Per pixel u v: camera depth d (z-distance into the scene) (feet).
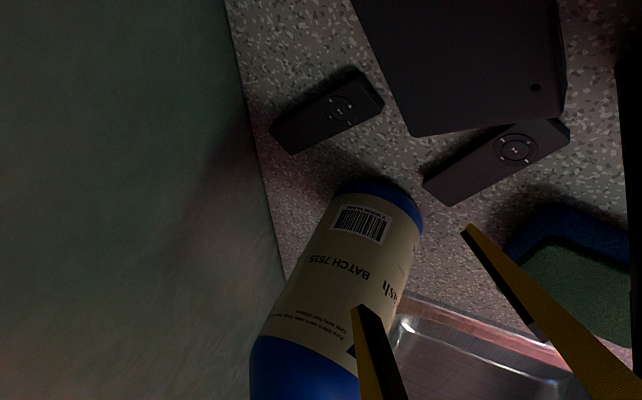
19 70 0.421
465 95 0.504
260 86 0.818
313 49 0.698
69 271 0.564
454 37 0.455
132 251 0.678
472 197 0.801
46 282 0.532
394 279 0.768
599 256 0.653
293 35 0.694
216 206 0.897
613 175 0.634
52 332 0.565
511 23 0.419
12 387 0.525
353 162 0.872
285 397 0.621
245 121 0.906
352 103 0.717
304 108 0.774
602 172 0.638
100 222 0.593
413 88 0.528
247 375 1.436
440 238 0.941
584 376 0.210
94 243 0.594
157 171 0.680
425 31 0.465
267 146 0.955
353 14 0.619
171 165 0.710
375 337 0.340
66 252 0.550
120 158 0.594
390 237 0.793
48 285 0.537
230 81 0.804
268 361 0.649
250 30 0.723
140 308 0.744
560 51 0.465
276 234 1.268
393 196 0.847
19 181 0.458
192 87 0.700
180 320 0.892
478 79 0.481
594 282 0.683
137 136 0.613
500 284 0.285
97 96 0.524
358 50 0.663
